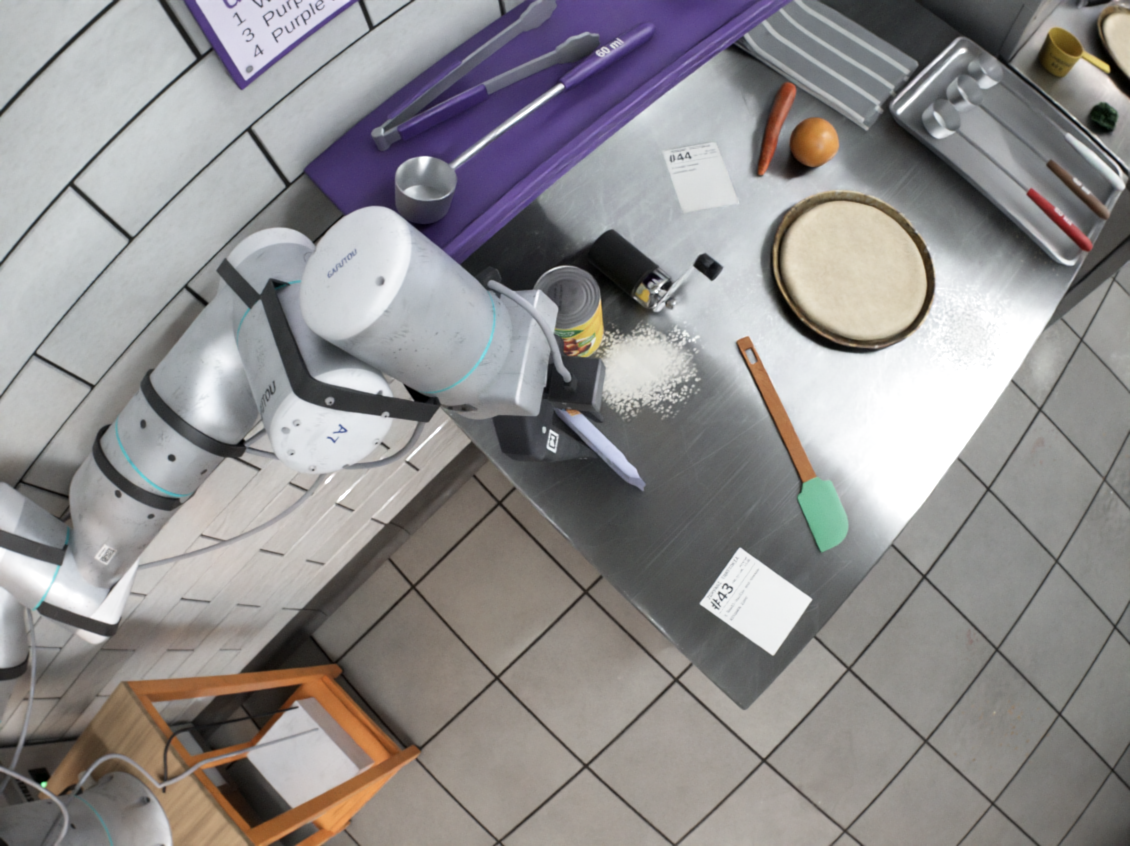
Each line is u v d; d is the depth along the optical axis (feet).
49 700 2.835
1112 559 5.281
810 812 4.830
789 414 2.779
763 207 3.060
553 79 2.230
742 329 2.891
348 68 2.028
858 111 3.193
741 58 3.334
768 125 3.127
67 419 1.995
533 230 3.058
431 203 1.952
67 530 1.832
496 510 5.663
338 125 2.186
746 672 2.490
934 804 4.767
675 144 3.174
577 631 5.359
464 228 2.066
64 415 1.961
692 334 2.891
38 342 1.688
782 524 2.651
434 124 2.165
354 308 1.430
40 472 1.995
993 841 4.602
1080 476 5.533
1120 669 4.964
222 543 2.362
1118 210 3.398
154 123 1.584
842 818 4.795
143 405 1.724
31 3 1.032
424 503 5.577
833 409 2.778
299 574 4.573
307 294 1.511
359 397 1.577
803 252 2.941
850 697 5.106
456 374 1.719
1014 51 3.283
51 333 1.725
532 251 3.027
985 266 2.951
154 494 1.769
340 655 5.330
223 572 3.665
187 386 1.711
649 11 2.321
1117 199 3.069
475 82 2.241
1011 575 5.316
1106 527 5.375
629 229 3.044
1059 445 5.631
